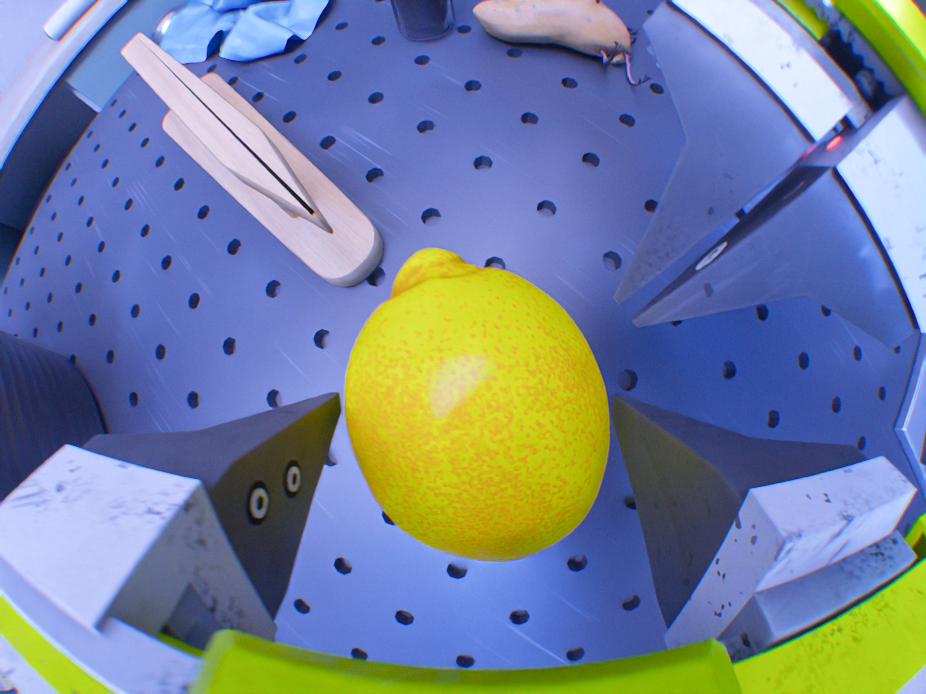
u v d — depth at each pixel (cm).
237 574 5.2
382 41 27.7
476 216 24.2
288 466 7.5
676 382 21.9
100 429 23.9
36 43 28.9
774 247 5.9
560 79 25.1
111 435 5.8
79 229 28.5
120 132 29.7
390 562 22.2
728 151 5.6
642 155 23.8
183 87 14.6
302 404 9.4
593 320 22.8
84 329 26.7
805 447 5.3
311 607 22.1
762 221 6.0
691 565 5.4
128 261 26.9
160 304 25.9
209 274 25.6
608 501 21.5
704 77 5.1
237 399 24.3
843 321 20.9
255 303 24.9
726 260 6.8
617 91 24.6
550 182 24.1
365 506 22.7
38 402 17.6
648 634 19.9
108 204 28.2
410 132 25.4
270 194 13.5
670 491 6.7
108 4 25.7
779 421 20.8
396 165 25.2
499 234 24.0
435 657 21.0
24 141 41.6
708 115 5.5
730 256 6.7
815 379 20.8
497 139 24.8
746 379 21.4
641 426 8.4
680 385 21.9
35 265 29.2
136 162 28.4
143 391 25.2
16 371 16.5
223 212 26.2
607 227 23.4
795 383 20.9
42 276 29.1
